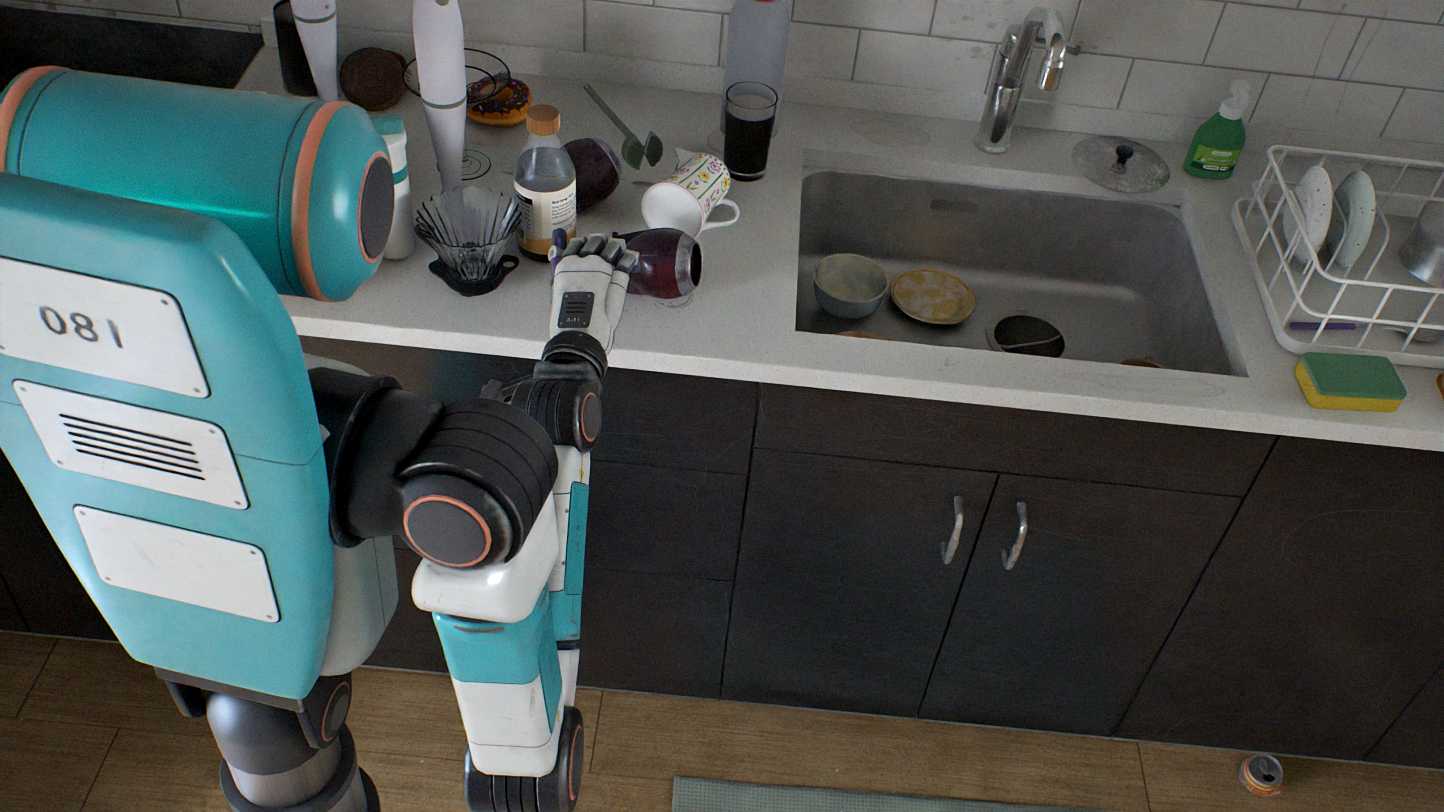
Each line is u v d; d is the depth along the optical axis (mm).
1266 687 1922
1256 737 2020
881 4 1795
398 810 1963
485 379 1558
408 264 1560
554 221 1534
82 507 890
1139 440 1568
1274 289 1670
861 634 1885
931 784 2075
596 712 2116
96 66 1933
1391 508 1628
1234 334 1605
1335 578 1733
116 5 1863
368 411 891
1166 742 2045
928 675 1950
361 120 826
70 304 729
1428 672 1872
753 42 1711
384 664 2014
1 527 1820
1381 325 1612
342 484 875
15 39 1908
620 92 1886
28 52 1922
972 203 1868
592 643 1941
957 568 1764
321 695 1065
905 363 1510
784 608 1851
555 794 1091
